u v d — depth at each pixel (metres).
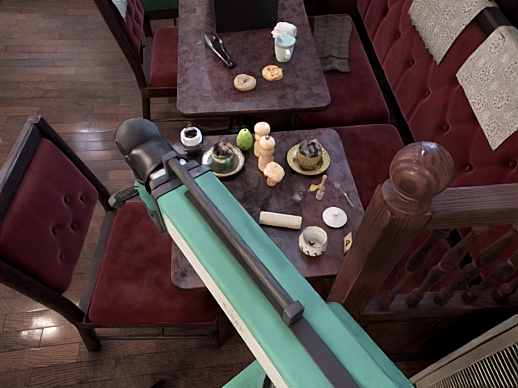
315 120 1.786
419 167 0.549
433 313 1.082
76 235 1.254
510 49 1.215
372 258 0.743
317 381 0.409
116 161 2.150
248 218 0.524
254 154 1.339
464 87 1.351
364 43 2.216
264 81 1.570
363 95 1.862
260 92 1.530
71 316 1.241
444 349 1.491
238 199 1.225
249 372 0.560
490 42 1.282
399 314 1.067
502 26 1.265
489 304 1.074
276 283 0.439
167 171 0.561
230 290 0.464
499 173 1.209
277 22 1.813
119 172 2.105
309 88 1.549
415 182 0.556
